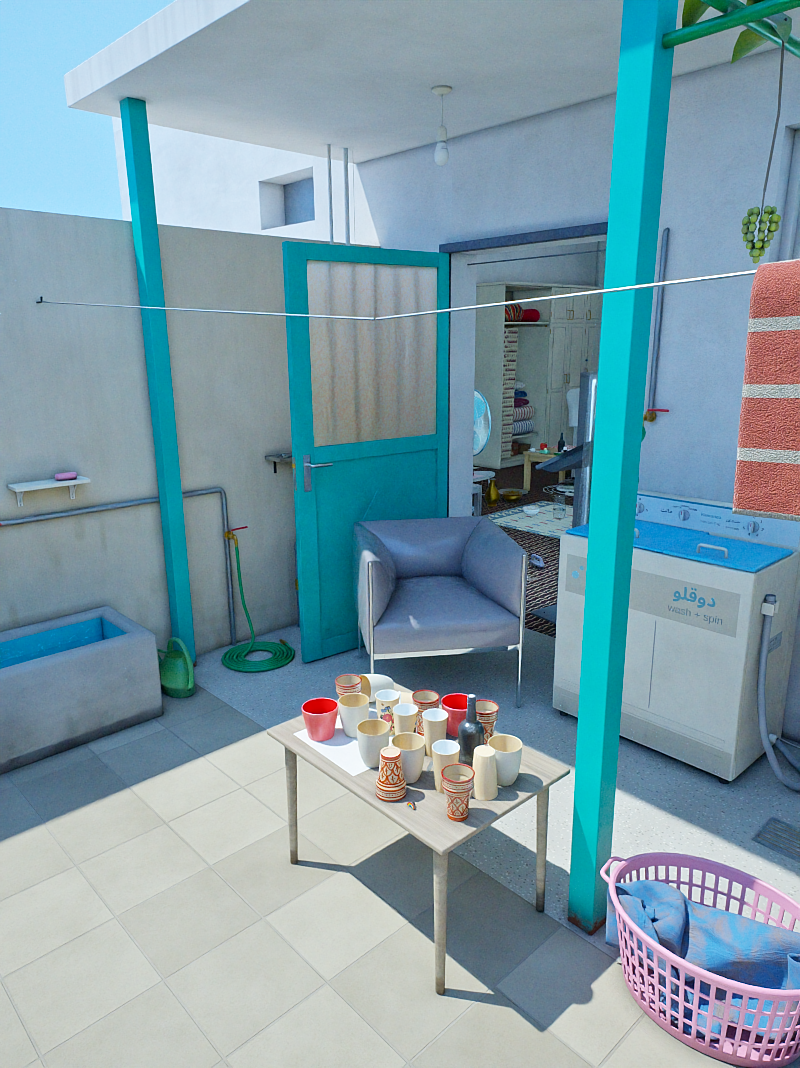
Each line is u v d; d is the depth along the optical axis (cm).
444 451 407.7
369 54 264.3
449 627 320.3
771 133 272.2
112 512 348.3
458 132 365.1
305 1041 178.6
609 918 196.9
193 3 243.3
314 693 349.8
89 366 329.4
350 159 417.5
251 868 235.6
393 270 366.5
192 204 562.5
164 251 342.7
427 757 211.1
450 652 324.4
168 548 361.0
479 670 372.1
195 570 383.4
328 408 360.0
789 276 101.4
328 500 370.7
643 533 300.4
